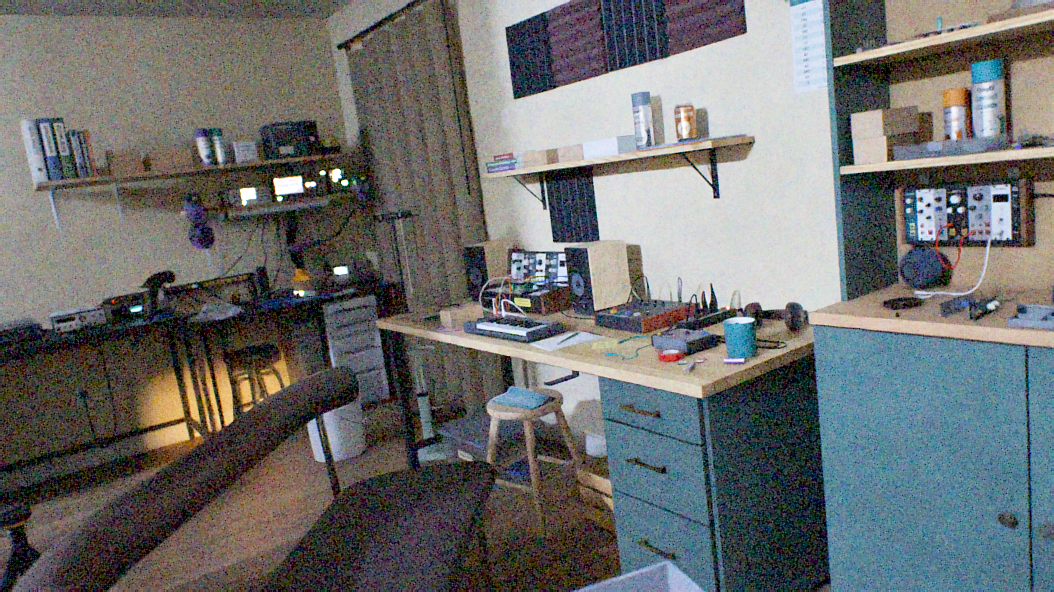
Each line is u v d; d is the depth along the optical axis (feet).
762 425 6.244
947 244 6.020
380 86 13.702
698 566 6.202
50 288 12.955
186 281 14.233
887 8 6.181
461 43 11.608
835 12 5.787
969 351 4.977
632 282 9.496
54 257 12.964
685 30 7.940
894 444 5.555
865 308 5.788
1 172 12.460
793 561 6.614
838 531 6.117
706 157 8.124
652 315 7.734
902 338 5.340
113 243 13.480
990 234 5.746
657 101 8.541
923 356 5.241
